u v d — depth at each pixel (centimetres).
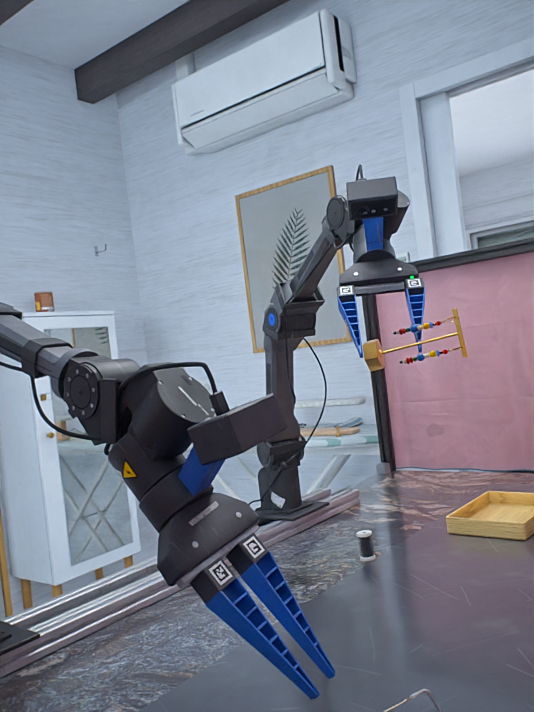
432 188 234.0
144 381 55.5
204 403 56.0
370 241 90.9
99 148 316.1
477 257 156.2
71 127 304.0
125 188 327.0
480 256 155.7
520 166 573.4
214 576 52.6
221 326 295.9
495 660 69.0
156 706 67.7
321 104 247.6
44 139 291.5
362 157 246.5
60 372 61.3
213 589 52.2
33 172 285.4
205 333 302.3
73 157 303.3
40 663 81.7
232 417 48.6
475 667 68.0
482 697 62.3
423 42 228.8
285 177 268.6
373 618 83.2
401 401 178.2
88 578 288.5
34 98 289.3
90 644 85.7
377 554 108.5
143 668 77.0
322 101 244.9
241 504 59.5
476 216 599.2
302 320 121.4
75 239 299.9
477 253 156.8
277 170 270.8
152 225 318.5
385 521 128.0
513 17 210.0
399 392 178.3
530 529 107.9
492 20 214.0
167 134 307.9
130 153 324.4
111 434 57.3
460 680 65.8
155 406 53.5
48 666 80.5
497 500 128.7
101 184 315.0
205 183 295.6
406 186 236.5
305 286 115.4
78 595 96.8
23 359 65.3
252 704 65.9
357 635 78.8
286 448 129.9
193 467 54.1
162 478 56.1
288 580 101.1
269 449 128.2
